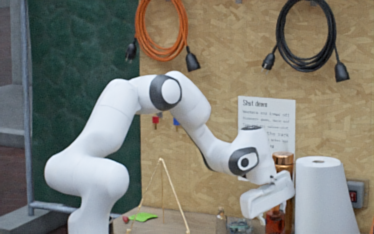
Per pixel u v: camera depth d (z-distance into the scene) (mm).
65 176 2523
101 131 2560
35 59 5710
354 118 3166
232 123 3339
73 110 5629
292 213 3184
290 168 3138
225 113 3343
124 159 5586
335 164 3013
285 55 3221
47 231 6021
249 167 2942
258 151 2974
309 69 3122
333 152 3215
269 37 3232
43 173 5825
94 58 5526
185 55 3363
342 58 3146
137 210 3473
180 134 3425
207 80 3347
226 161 2928
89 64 5539
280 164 3127
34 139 5806
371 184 3182
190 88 2793
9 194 6894
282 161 3124
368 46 3105
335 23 3064
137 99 2663
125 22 5413
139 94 2684
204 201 3435
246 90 3297
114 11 5439
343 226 3021
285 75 3233
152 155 3484
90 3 5490
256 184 3344
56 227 6118
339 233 3016
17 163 7839
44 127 5780
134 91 2646
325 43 3091
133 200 5605
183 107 2789
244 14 3252
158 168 3484
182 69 3377
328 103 3192
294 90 3230
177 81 2698
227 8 3272
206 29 3315
